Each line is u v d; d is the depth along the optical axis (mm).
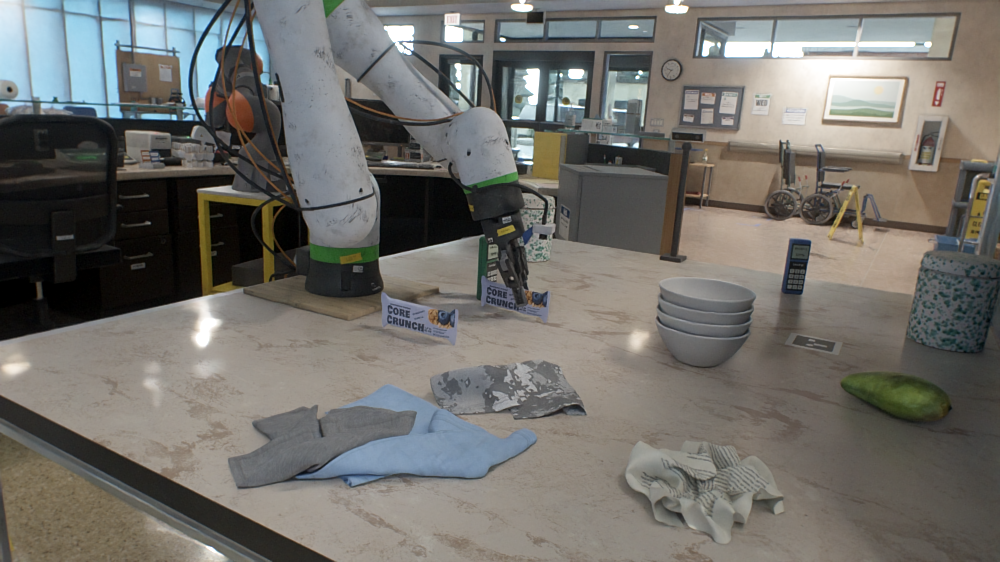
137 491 727
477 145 1176
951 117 8339
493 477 711
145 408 819
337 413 789
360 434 710
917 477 766
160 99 12400
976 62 8115
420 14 12126
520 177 4292
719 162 9893
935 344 1245
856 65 8773
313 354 1029
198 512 657
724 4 9342
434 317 1106
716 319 1018
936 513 694
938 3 8208
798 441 837
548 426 836
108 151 2745
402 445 713
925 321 1256
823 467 775
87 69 11394
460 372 882
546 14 10915
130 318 1142
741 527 649
